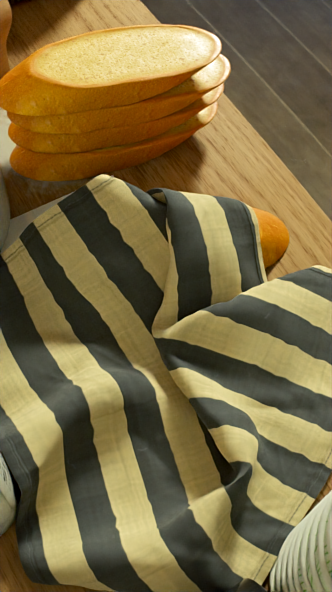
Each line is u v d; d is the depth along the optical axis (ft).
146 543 1.186
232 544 1.237
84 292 1.450
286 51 6.328
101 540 1.222
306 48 6.368
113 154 1.642
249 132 1.775
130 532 1.236
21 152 1.684
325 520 0.920
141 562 1.162
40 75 1.489
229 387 1.404
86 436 1.328
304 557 1.001
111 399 1.341
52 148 1.626
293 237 1.619
